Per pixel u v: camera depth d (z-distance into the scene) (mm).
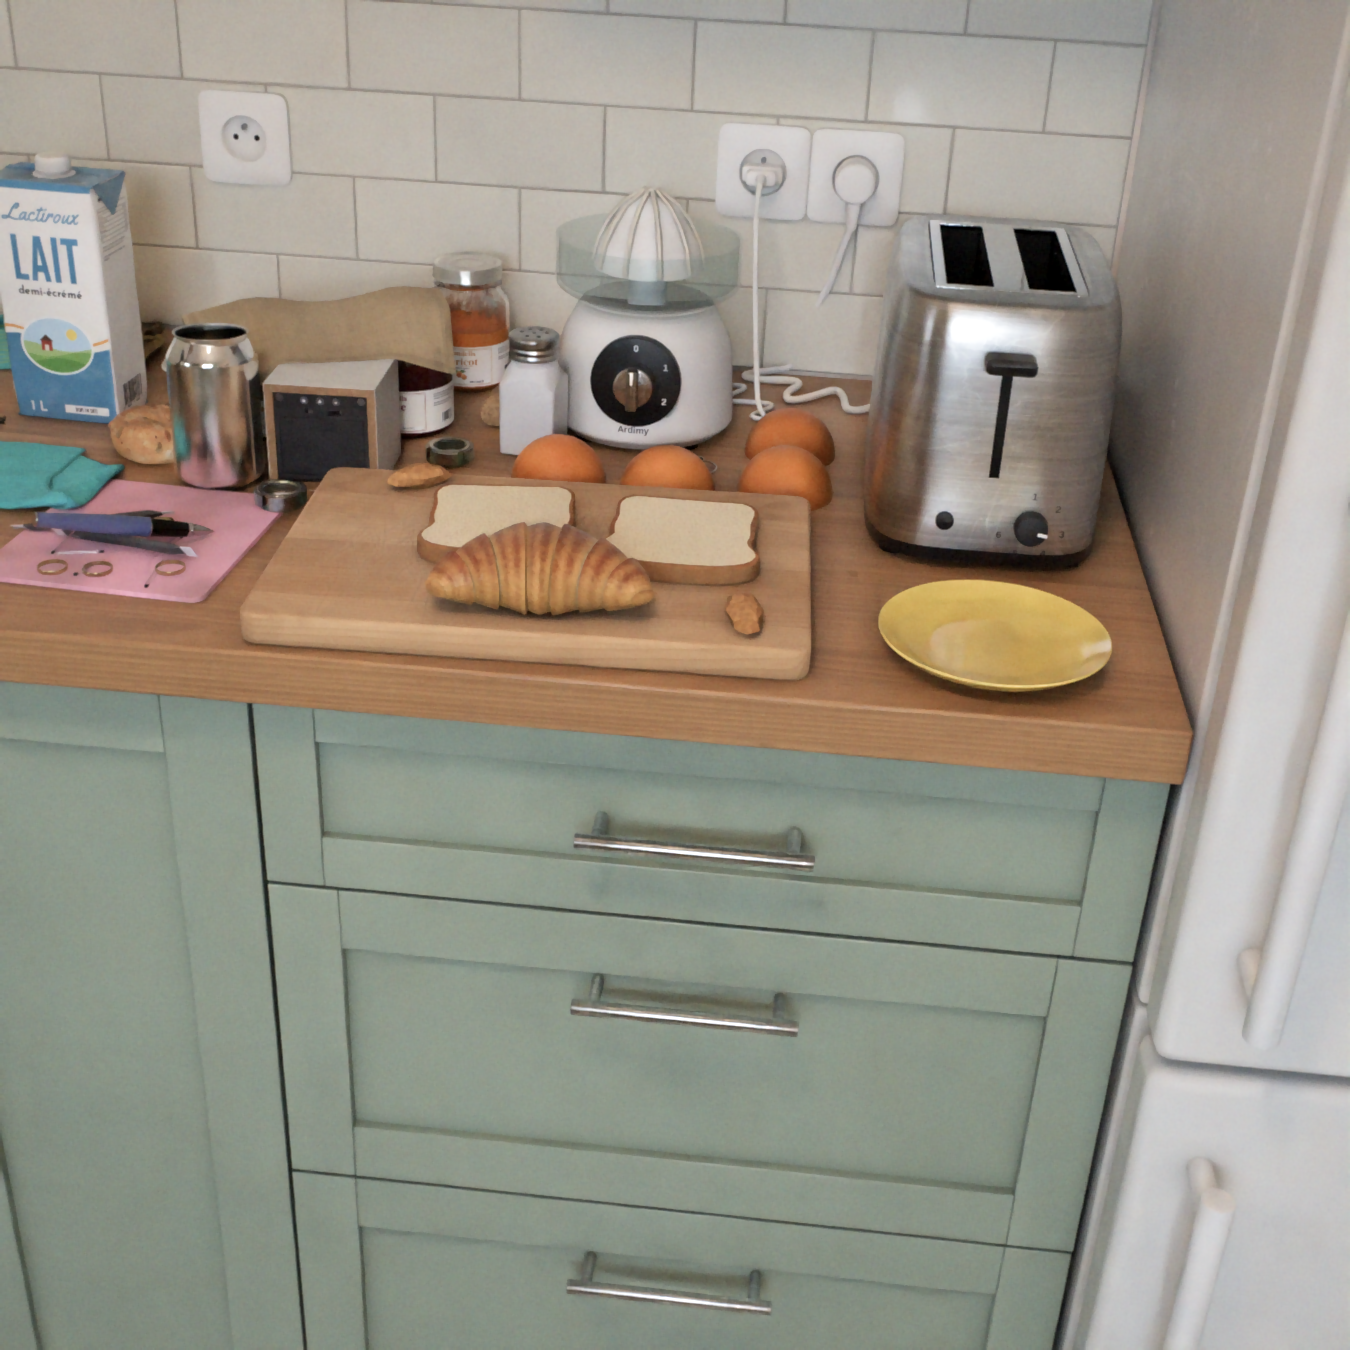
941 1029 1233
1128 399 1410
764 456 1341
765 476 1329
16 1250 1426
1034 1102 1245
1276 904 991
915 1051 1245
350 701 1109
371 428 1300
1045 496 1217
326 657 1098
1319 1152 1139
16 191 1346
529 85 1516
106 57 1541
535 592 1087
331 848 1202
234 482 1306
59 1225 1418
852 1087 1266
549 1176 1327
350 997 1274
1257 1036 1026
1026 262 1358
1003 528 1230
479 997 1261
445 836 1197
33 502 1263
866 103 1495
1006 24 1454
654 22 1481
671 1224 1338
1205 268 1161
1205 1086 1125
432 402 1418
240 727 1162
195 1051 1314
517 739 1145
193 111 1556
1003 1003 1207
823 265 1564
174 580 1174
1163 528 1226
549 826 1185
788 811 1160
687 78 1500
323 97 1539
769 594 1152
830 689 1088
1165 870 1129
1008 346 1174
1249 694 989
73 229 1352
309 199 1583
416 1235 1383
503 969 1247
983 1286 1336
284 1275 1408
